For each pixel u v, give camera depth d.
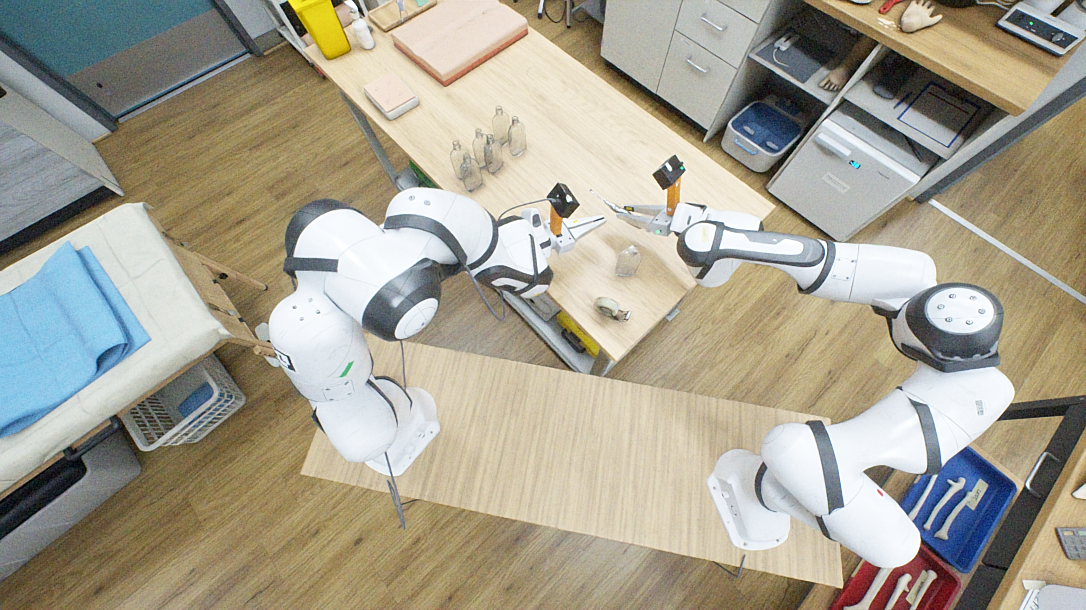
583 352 1.683
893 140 1.730
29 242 2.143
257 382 1.857
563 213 0.840
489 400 1.031
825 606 1.349
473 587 1.555
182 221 2.192
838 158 1.818
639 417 1.014
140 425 1.785
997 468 1.511
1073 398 1.164
